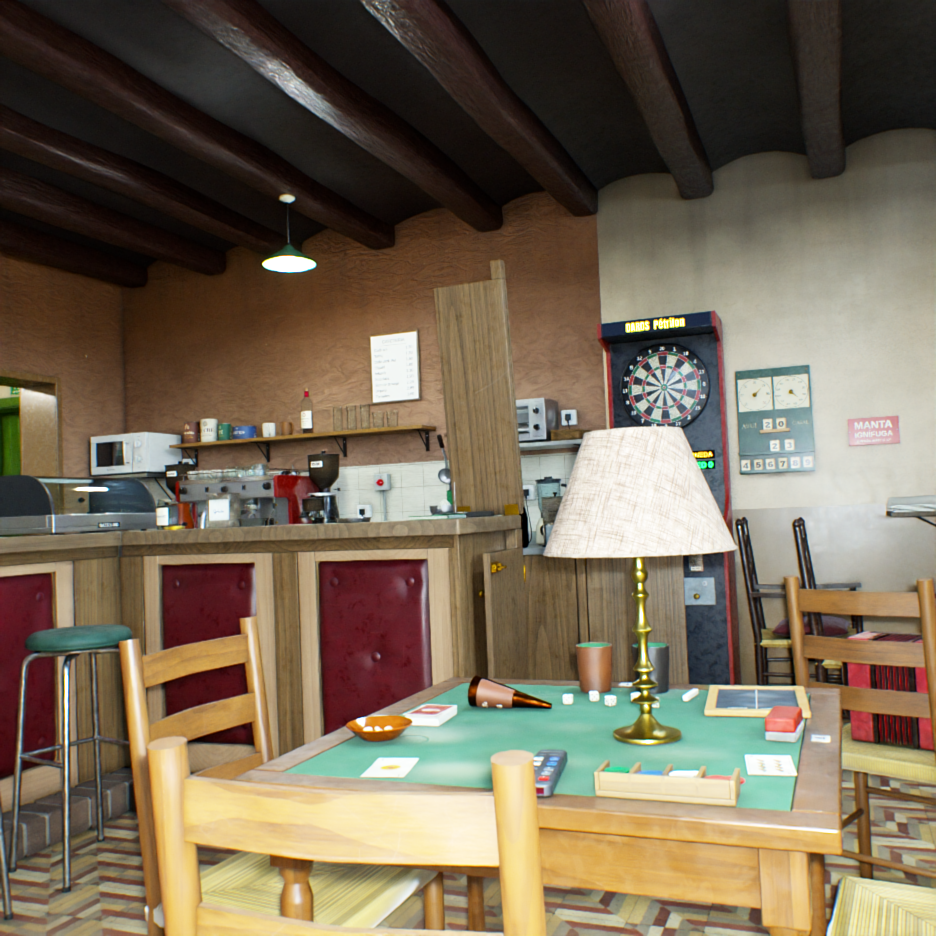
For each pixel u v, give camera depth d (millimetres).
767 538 4952
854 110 4434
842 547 4813
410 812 771
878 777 3628
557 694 1808
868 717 2436
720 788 1103
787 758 1290
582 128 4548
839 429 4832
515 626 3618
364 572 3435
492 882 2760
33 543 3321
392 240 5793
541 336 5448
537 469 5427
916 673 2356
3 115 3904
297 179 4773
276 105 4187
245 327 6221
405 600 3374
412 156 4377
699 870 1109
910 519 4698
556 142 4559
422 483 5699
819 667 3824
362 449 5870
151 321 6515
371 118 4014
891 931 1379
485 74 3667
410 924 2499
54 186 4924
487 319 3770
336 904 1556
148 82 3755
